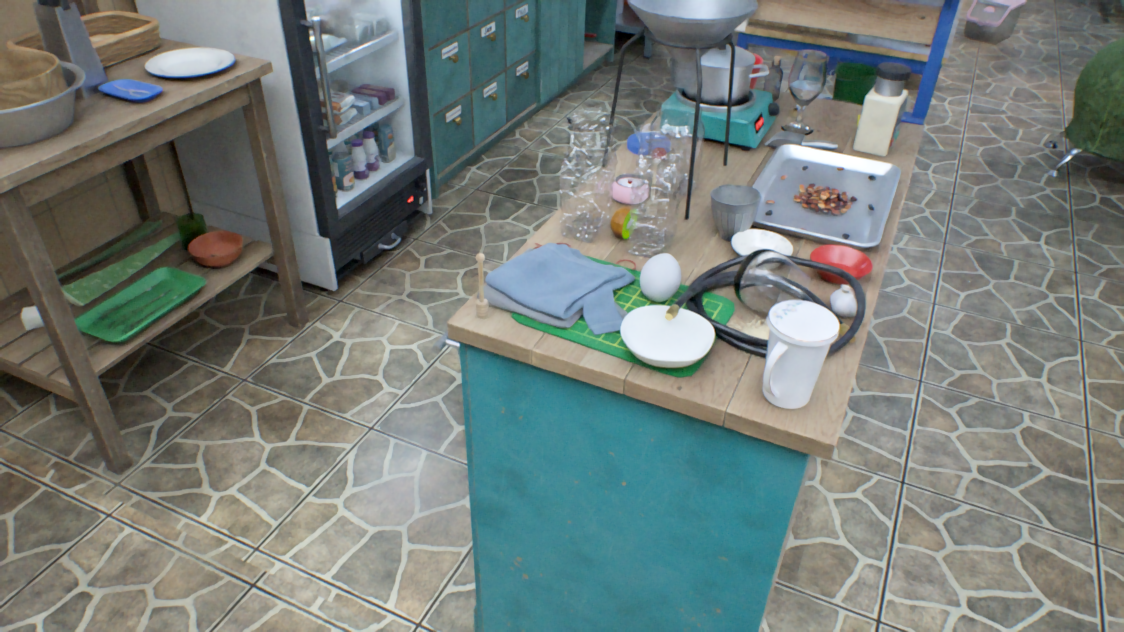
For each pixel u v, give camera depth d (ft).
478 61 10.887
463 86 10.709
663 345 3.865
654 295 4.111
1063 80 15.115
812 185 5.282
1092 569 6.297
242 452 7.094
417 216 10.195
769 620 5.878
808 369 3.418
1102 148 11.366
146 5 7.809
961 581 6.182
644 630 4.821
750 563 4.117
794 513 6.268
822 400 3.636
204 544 6.304
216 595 5.944
